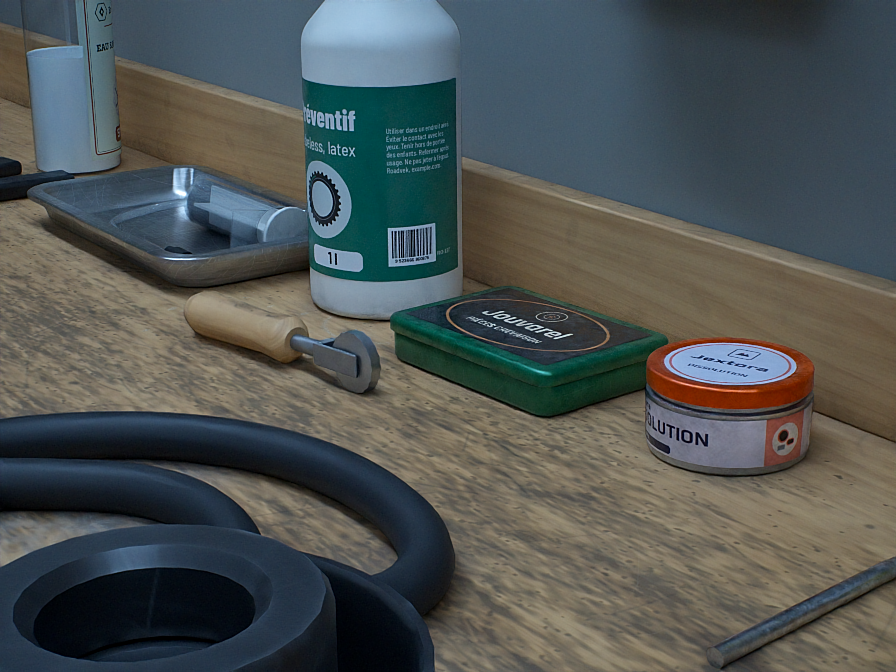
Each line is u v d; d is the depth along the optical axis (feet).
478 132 3.450
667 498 2.396
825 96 2.656
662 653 1.973
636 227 2.990
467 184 3.400
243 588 0.322
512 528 2.306
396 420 2.701
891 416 2.577
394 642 0.336
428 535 2.118
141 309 3.289
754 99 2.785
